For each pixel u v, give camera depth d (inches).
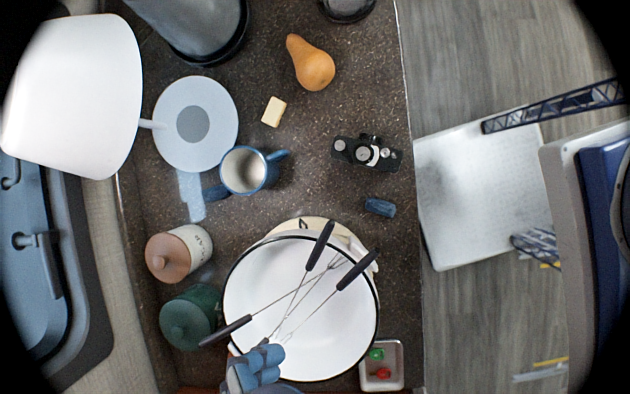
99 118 9.86
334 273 18.91
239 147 18.00
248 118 21.53
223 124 21.12
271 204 22.05
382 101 20.17
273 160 20.27
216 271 23.29
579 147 11.00
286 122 21.20
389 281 21.56
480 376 57.66
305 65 18.07
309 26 20.20
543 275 53.68
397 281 21.48
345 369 16.35
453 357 57.95
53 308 17.31
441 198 47.87
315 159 21.23
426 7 51.03
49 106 8.52
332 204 21.45
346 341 18.77
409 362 22.09
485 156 46.18
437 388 59.18
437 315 57.39
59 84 8.53
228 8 17.91
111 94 9.86
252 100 21.34
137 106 10.65
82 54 8.98
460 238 48.19
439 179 47.57
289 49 19.54
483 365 57.30
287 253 19.17
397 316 21.78
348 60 20.14
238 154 19.66
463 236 48.09
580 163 11.04
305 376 17.15
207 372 24.62
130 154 22.66
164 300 24.30
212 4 16.43
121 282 21.20
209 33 17.92
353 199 21.21
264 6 20.42
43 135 8.89
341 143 18.14
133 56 10.33
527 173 45.53
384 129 20.37
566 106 31.44
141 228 23.22
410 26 51.86
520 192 46.02
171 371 24.29
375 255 14.25
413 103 53.46
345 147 18.22
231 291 17.87
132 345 21.24
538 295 54.23
